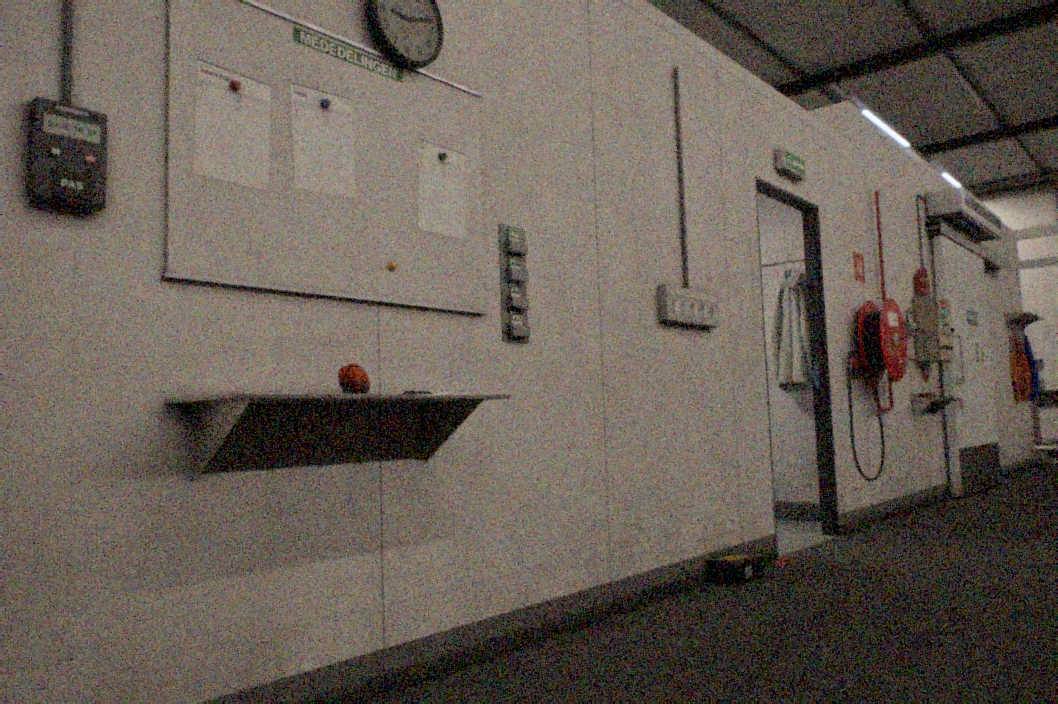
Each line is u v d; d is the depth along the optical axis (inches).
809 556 173.26
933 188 297.63
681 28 159.73
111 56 75.09
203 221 80.04
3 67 68.20
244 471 81.79
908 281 263.78
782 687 90.97
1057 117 573.19
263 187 85.40
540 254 120.61
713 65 169.24
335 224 92.10
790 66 484.36
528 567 112.95
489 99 114.75
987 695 86.47
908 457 248.51
